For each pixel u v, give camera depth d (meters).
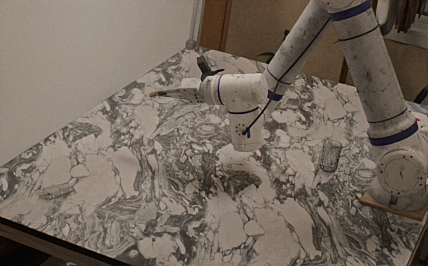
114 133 3.578
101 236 2.880
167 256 2.806
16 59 3.165
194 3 4.503
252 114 3.173
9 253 3.865
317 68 5.301
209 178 3.303
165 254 2.815
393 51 5.062
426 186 3.380
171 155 3.447
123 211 3.035
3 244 3.803
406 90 5.074
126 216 3.007
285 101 4.030
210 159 3.444
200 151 3.500
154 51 4.214
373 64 2.937
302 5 5.259
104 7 3.660
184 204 3.113
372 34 2.932
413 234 3.042
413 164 2.936
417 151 2.957
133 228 2.941
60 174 3.232
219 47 5.480
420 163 2.927
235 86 3.158
